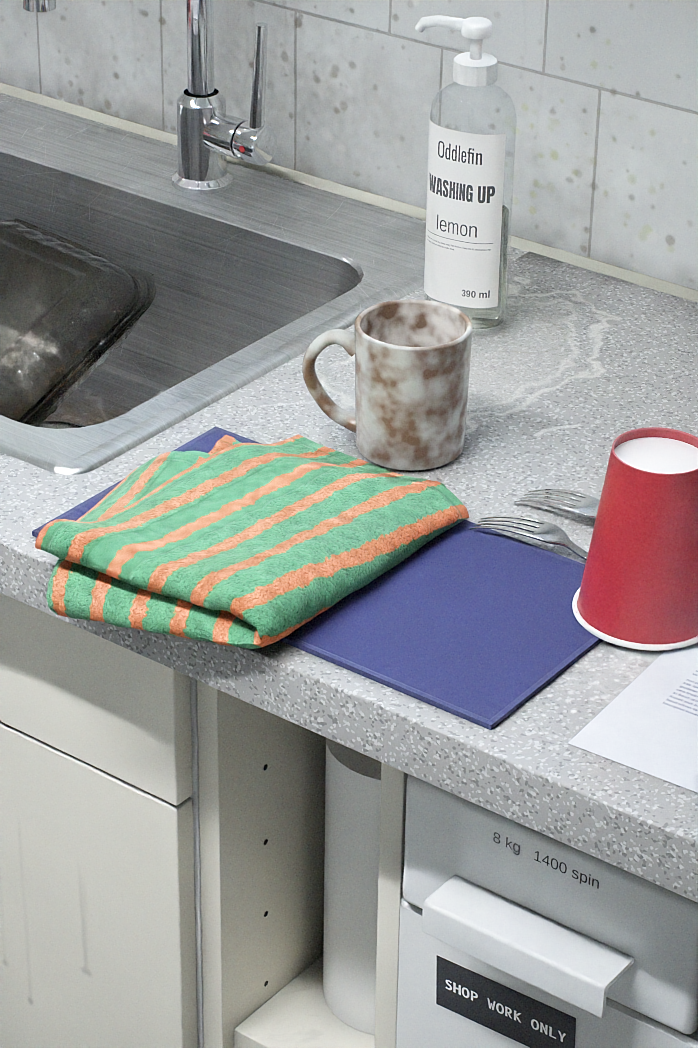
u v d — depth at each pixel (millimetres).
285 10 2094
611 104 1932
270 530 1557
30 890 1818
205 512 1576
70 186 2170
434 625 1523
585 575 1524
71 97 2291
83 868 1767
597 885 1469
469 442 1740
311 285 2041
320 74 2099
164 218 2115
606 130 1945
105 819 1728
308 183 2147
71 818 1752
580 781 1391
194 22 2061
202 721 1654
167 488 1607
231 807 1692
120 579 1529
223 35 2148
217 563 1516
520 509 1659
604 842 1387
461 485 1686
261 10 2110
